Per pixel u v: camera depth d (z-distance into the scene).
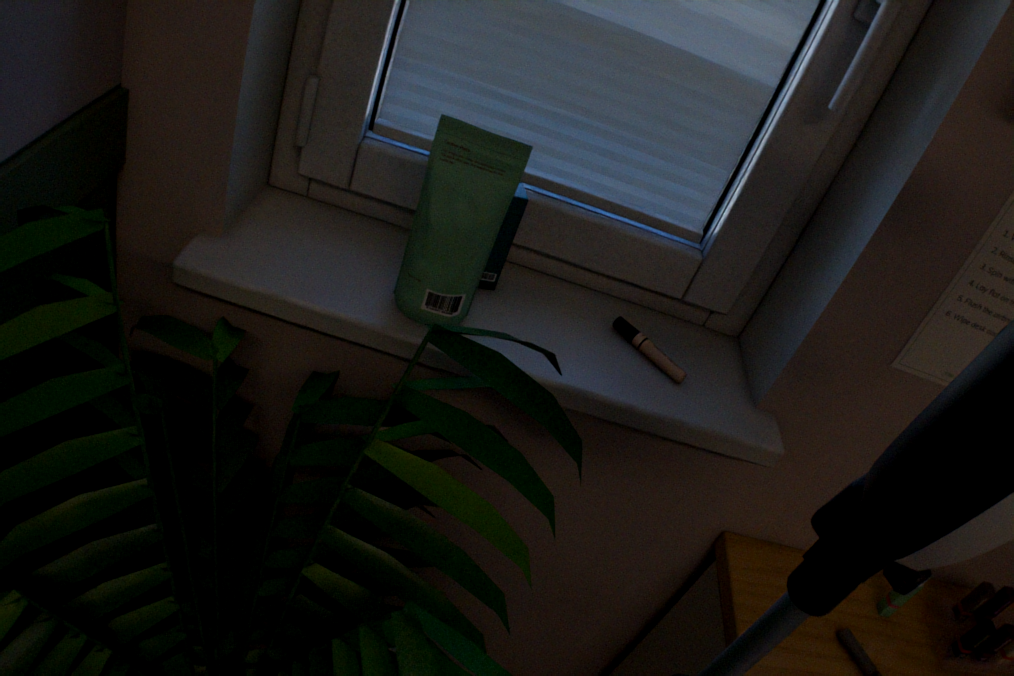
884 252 0.659
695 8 0.667
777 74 0.696
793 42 0.673
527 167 0.784
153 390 0.625
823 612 0.364
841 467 0.831
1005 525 0.156
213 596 0.826
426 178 0.649
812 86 0.673
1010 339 0.145
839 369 0.745
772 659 0.766
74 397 0.472
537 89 0.732
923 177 0.610
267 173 0.804
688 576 0.976
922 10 0.633
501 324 0.754
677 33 0.683
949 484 0.164
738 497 0.873
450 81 0.736
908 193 0.621
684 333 0.857
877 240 0.653
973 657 0.834
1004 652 0.829
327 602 0.806
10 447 0.602
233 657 0.849
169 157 0.662
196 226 0.707
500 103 0.746
